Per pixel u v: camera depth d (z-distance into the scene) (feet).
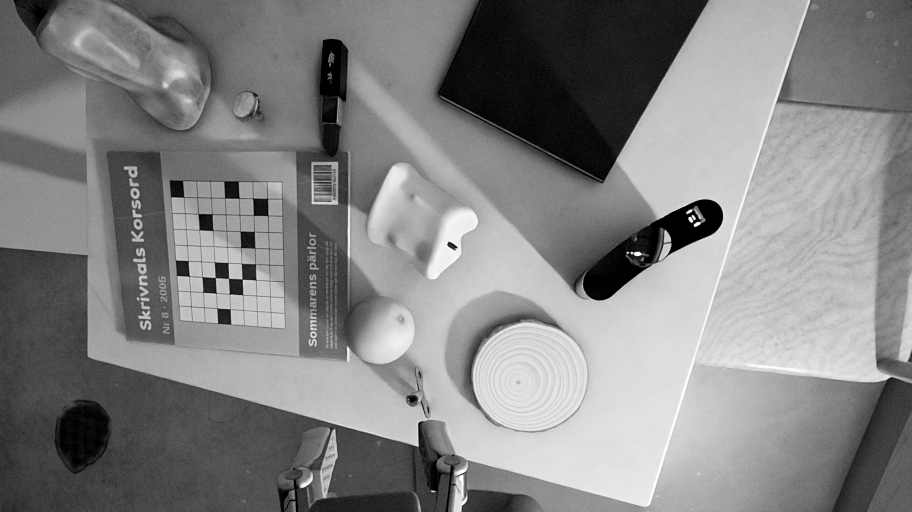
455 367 1.390
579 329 1.293
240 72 1.367
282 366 1.517
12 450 5.198
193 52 1.300
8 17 3.057
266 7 1.316
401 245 1.145
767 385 3.428
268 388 1.544
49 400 4.955
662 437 1.298
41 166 3.599
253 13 1.327
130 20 1.144
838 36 2.978
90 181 1.544
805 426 3.424
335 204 1.364
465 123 1.258
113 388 4.748
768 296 2.030
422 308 1.379
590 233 1.241
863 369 1.993
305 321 1.455
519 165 1.248
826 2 2.961
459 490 0.481
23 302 4.785
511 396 1.335
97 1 1.083
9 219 3.568
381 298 1.240
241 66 1.363
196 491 4.763
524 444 1.388
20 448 5.168
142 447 4.808
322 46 1.302
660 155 1.172
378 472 4.263
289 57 1.328
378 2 1.250
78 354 4.762
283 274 1.442
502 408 1.348
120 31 1.137
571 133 1.176
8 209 3.534
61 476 5.119
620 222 1.220
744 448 3.543
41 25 1.050
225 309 1.509
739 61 1.102
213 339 1.540
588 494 3.829
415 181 1.137
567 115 1.170
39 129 3.483
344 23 1.278
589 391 1.318
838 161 1.887
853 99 3.018
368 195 1.352
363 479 4.311
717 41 1.104
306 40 1.309
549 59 1.156
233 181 1.421
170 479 4.807
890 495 3.014
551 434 1.365
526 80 1.176
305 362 1.496
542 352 1.293
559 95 1.166
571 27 1.133
